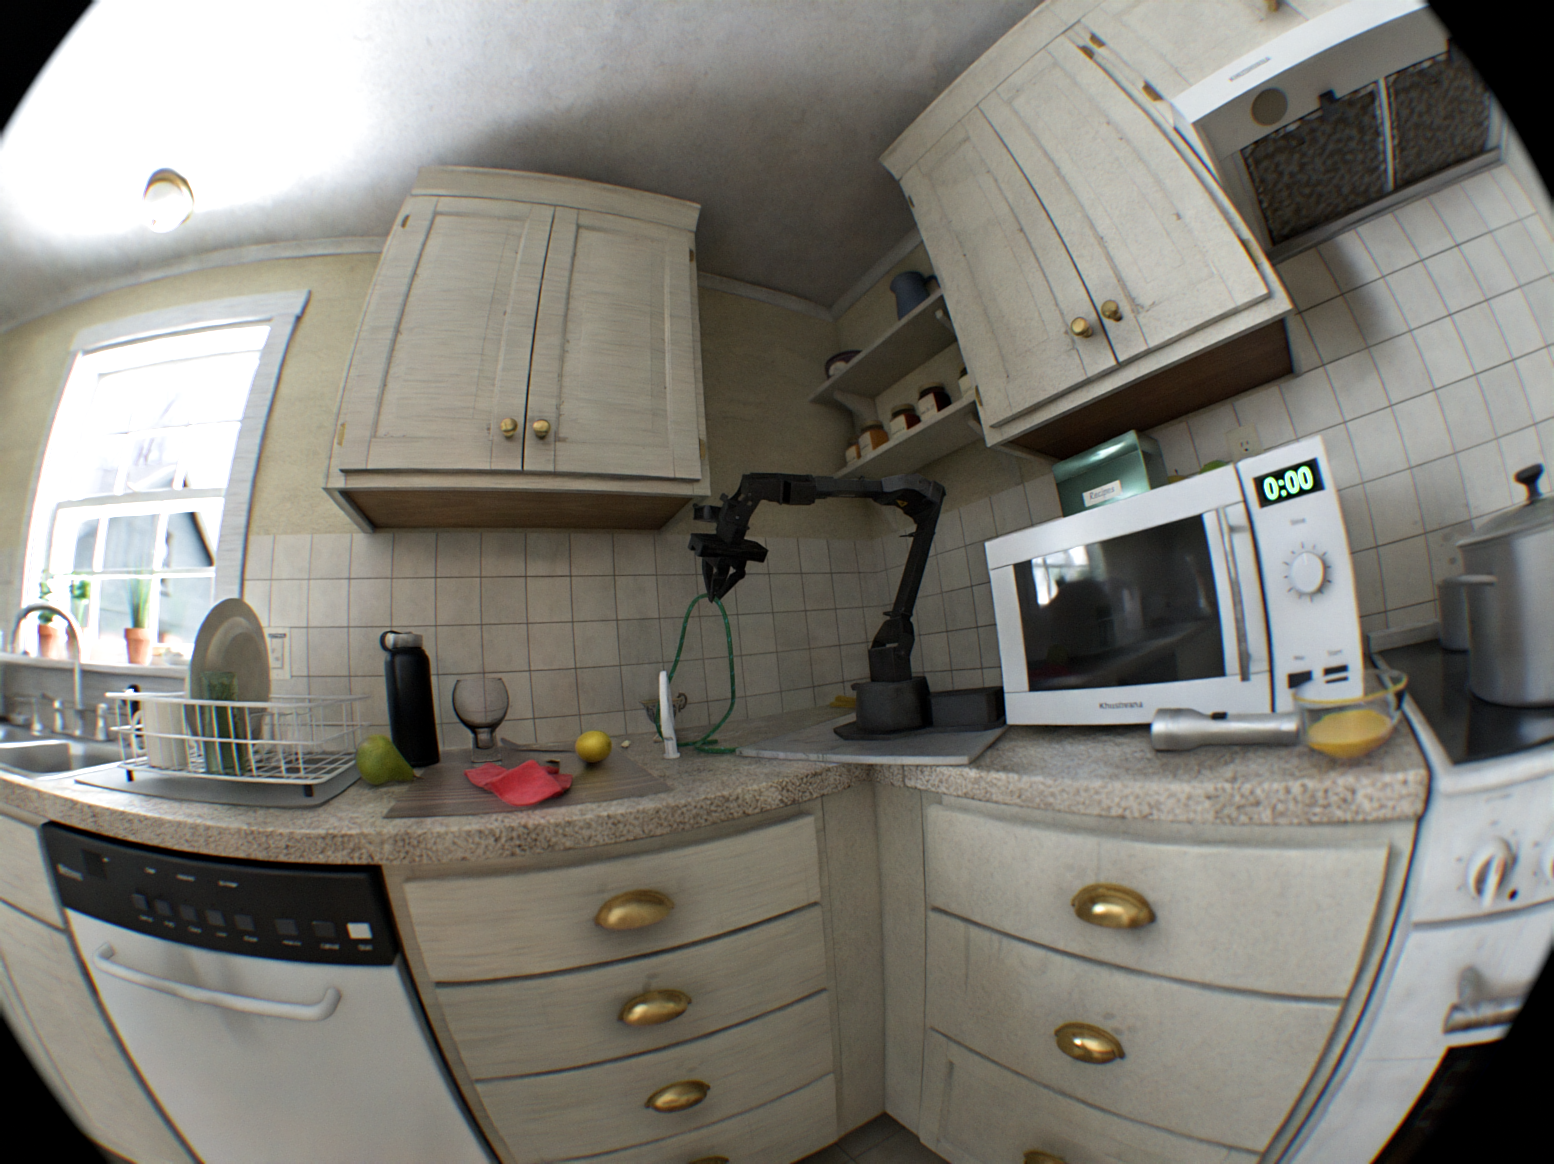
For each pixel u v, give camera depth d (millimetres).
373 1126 225
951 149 784
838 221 1257
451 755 831
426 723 734
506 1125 320
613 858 504
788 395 1550
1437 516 256
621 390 923
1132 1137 198
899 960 623
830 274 1504
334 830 347
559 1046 397
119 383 556
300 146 542
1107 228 544
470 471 768
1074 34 447
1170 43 295
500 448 789
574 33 571
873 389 1502
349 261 925
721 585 885
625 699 1128
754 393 1487
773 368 1544
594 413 888
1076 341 636
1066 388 667
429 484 736
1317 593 284
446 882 401
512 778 567
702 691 1224
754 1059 499
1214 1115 136
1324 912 149
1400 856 107
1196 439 693
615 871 492
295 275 835
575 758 820
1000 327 771
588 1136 361
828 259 1428
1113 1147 211
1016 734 637
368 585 886
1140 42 339
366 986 310
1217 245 390
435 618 953
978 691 708
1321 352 425
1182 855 287
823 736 820
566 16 524
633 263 990
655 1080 432
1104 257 559
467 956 386
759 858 576
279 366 802
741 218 1225
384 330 701
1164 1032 237
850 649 1463
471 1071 333
